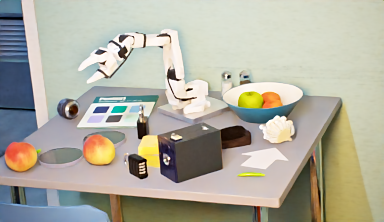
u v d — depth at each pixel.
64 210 2.266
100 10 3.270
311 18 3.046
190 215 3.424
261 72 3.159
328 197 3.232
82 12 3.294
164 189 2.515
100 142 2.658
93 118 3.022
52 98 3.445
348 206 3.219
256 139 2.787
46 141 2.886
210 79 3.225
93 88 3.311
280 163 2.618
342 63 3.062
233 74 3.193
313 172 3.086
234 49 3.163
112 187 2.561
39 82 3.430
